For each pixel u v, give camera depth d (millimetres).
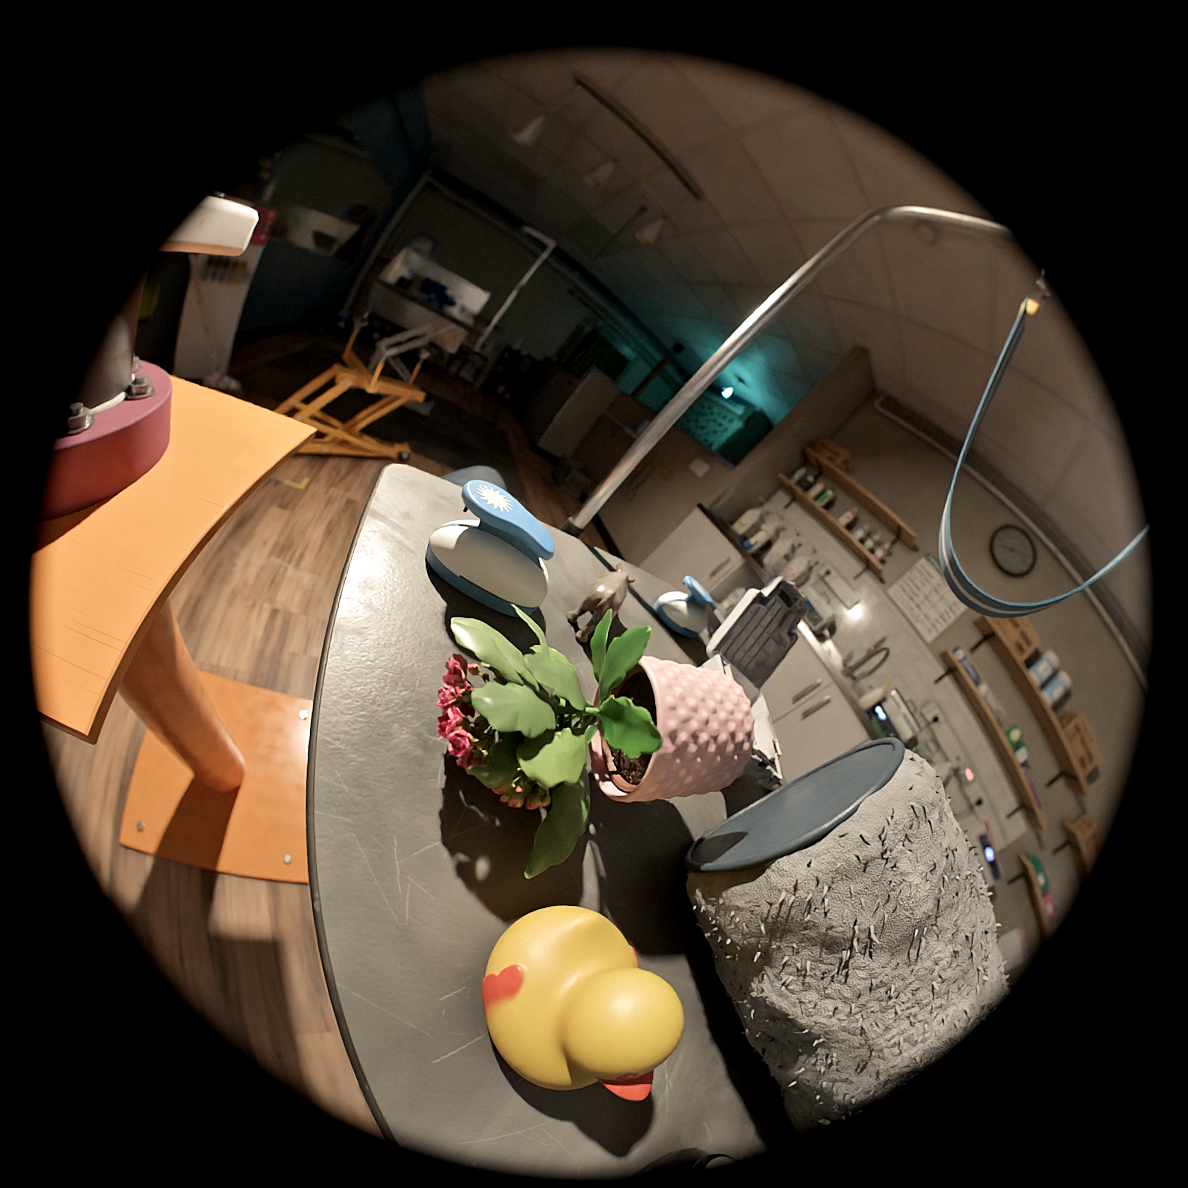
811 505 1847
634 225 1744
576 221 2111
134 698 127
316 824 92
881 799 102
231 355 982
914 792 96
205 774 283
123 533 61
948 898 60
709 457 2258
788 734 1368
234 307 581
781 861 111
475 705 123
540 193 1752
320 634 778
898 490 1496
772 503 2223
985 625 945
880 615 1525
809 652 1386
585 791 185
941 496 1262
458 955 89
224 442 141
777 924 95
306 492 1017
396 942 79
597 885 157
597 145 847
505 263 3046
